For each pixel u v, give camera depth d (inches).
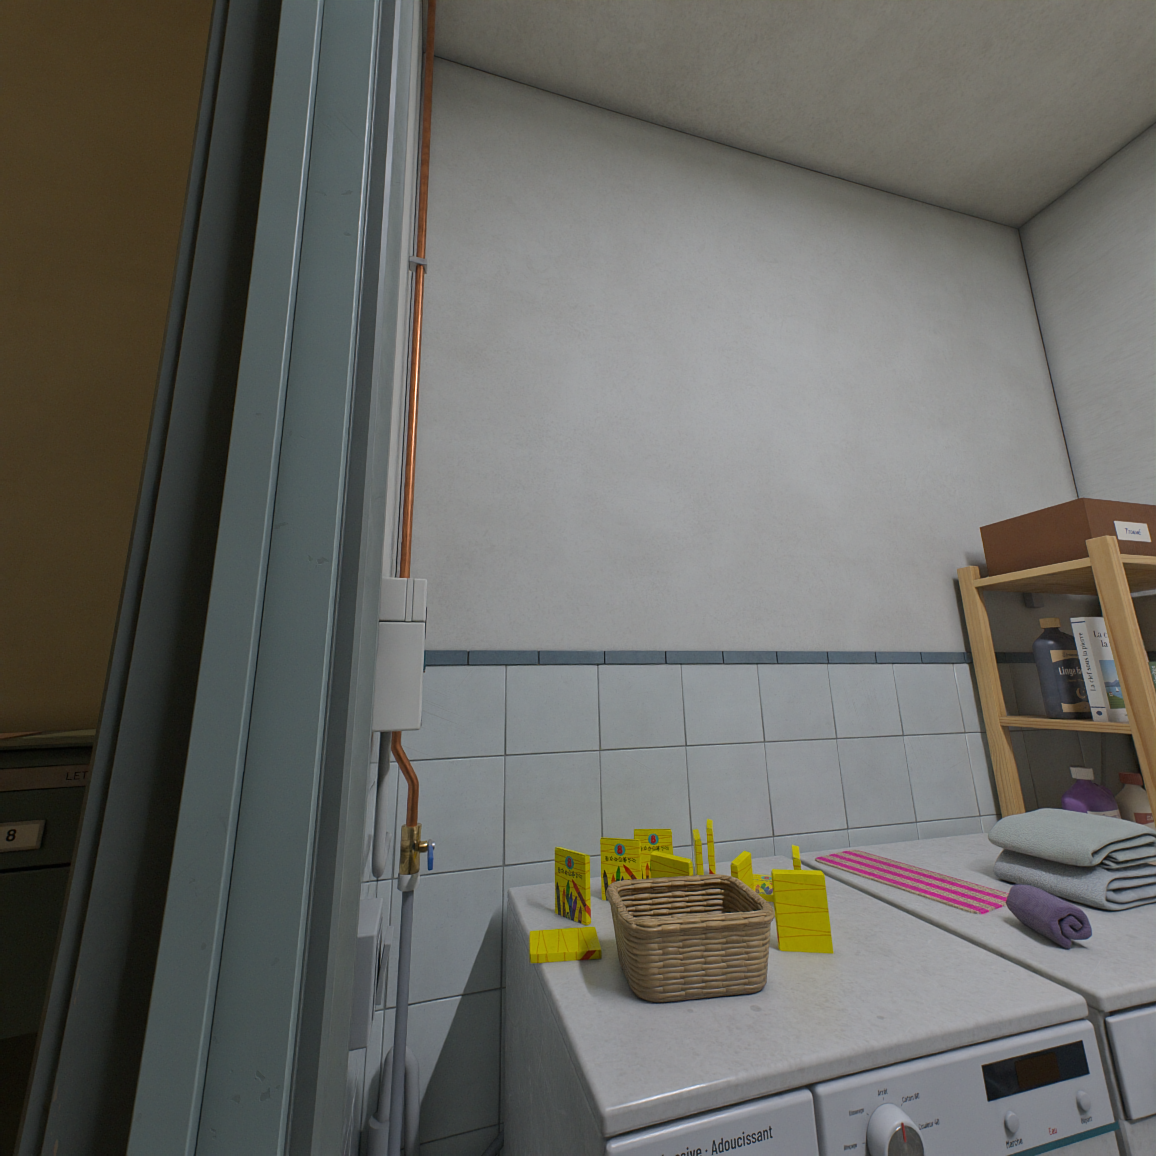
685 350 55.59
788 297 61.34
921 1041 22.12
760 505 54.08
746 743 48.05
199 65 47.05
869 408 61.22
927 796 52.14
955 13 52.17
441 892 38.73
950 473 62.62
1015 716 54.74
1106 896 34.19
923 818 51.47
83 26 44.93
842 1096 20.67
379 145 19.09
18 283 39.52
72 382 39.10
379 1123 33.64
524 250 52.59
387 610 27.37
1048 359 71.94
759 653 50.13
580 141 57.51
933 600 57.78
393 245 21.01
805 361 59.99
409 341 47.16
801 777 48.78
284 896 12.96
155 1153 11.12
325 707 14.61
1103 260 66.79
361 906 20.64
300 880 13.12
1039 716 54.39
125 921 12.56
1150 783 42.70
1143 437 62.20
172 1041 11.53
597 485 49.37
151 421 15.21
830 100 59.22
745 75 56.62
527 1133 28.89
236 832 12.99
